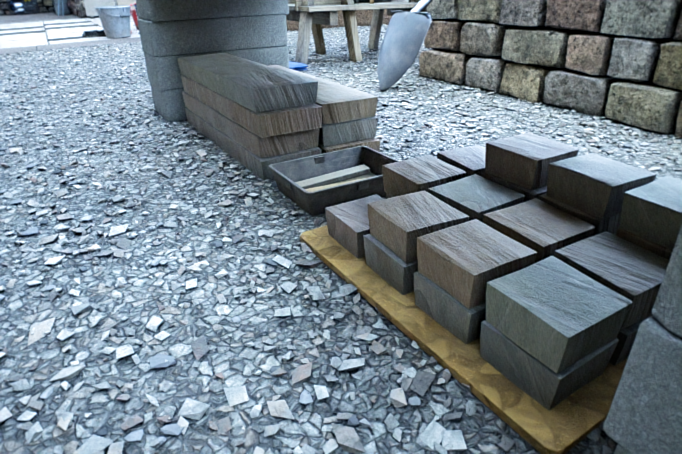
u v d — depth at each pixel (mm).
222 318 612
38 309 635
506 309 469
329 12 2360
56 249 769
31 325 594
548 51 1585
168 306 633
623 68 1384
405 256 606
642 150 1209
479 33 1821
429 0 1806
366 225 710
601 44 1424
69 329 593
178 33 1407
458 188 702
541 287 473
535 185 690
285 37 1579
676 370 272
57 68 2618
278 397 490
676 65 1267
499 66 1795
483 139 1295
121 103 1761
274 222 861
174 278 698
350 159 1061
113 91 1975
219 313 621
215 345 567
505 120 1455
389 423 459
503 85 1798
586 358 452
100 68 2559
